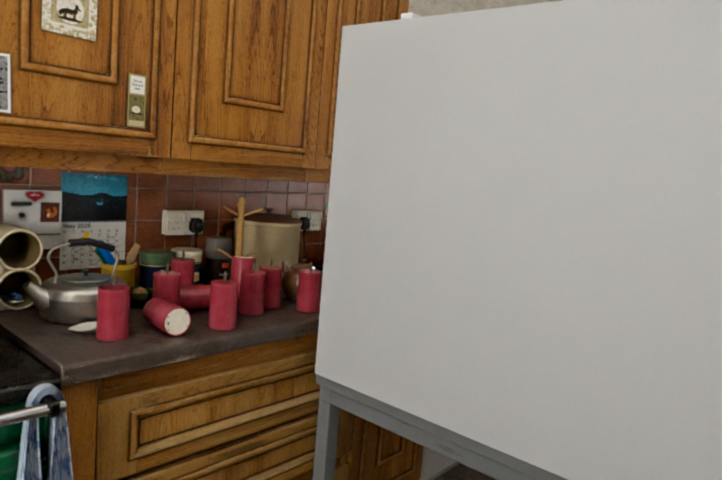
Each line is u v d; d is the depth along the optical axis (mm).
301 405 1843
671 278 1102
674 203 1094
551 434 1268
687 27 1068
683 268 1088
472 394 1392
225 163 1906
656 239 1116
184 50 1688
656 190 1113
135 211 2014
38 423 1173
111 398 1384
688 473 1096
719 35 1036
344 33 1612
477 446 1396
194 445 1563
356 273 1617
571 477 1243
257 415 1707
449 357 1430
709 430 1071
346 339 1652
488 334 1358
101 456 1372
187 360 1557
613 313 1173
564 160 1226
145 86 1615
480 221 1360
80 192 1865
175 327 1512
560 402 1252
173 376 1533
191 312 1753
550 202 1249
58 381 1225
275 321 1735
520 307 1304
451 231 1413
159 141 1672
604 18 1162
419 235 1474
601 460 1200
